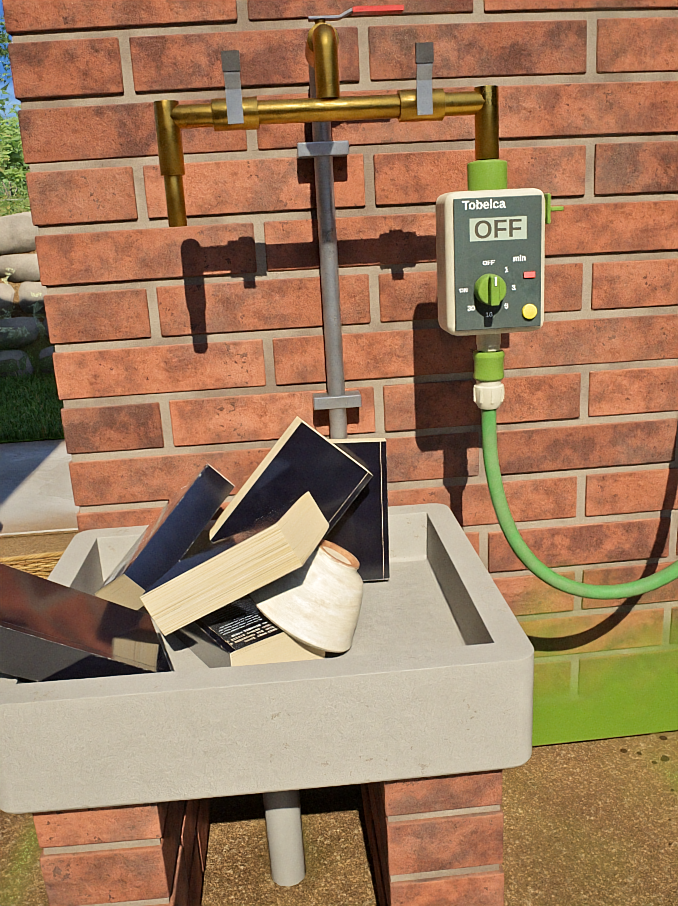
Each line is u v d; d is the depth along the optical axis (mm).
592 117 970
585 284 1031
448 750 719
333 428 1025
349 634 837
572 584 934
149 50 912
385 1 918
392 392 1045
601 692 1196
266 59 924
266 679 689
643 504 1119
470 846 788
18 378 4512
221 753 701
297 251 989
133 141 939
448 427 1069
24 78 908
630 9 944
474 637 814
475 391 890
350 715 701
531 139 977
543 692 1187
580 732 1212
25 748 685
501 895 808
